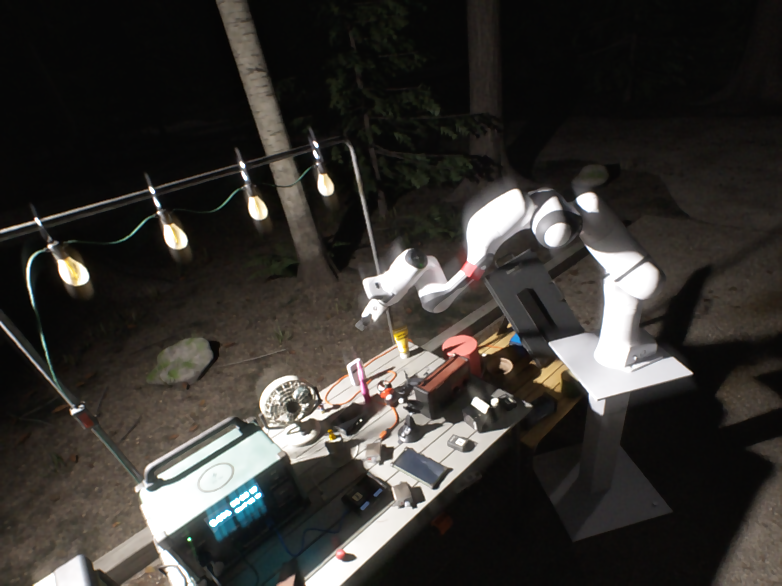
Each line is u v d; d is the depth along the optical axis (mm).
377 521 1090
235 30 2758
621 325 1337
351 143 1295
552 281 1993
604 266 1229
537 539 1730
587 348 1530
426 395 1293
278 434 1402
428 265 1218
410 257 1174
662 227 3997
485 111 4919
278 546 1071
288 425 1332
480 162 5245
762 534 1624
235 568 1040
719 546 1611
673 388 2305
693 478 1855
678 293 3052
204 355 2986
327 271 3719
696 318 2783
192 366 2914
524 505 1830
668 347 2586
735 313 2769
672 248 3626
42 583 994
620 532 1706
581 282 3362
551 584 1584
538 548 1700
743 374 2317
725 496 1768
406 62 4225
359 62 3889
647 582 1544
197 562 967
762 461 1875
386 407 1436
